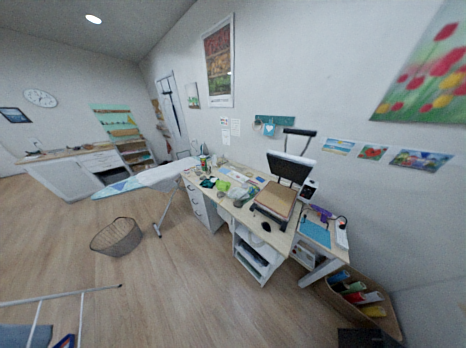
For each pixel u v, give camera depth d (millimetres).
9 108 1409
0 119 1399
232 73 926
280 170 646
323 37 549
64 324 791
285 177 710
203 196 978
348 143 640
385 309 741
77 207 1716
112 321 806
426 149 487
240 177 1064
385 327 699
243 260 1036
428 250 608
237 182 996
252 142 1102
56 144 1764
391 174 584
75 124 1837
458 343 504
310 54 601
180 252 1206
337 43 528
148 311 850
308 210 881
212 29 889
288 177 681
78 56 1656
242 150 1240
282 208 595
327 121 666
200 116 1505
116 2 924
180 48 1231
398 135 520
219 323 809
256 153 1125
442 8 355
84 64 1716
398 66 453
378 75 491
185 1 901
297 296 937
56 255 1156
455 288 571
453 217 512
